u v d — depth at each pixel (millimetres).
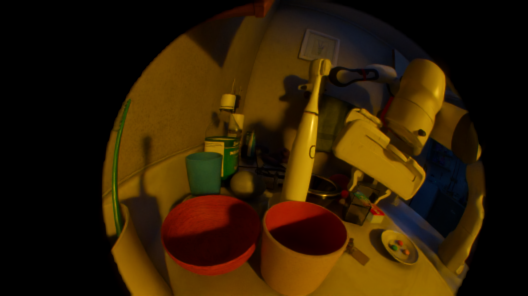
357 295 123
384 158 188
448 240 232
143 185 105
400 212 529
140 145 97
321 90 521
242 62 397
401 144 505
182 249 111
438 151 1932
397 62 493
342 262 175
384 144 173
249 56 439
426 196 2031
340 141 188
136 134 82
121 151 59
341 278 149
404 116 132
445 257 209
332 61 608
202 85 215
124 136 58
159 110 115
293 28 452
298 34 486
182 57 94
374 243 222
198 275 109
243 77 499
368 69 367
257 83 646
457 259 155
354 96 751
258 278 133
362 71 373
